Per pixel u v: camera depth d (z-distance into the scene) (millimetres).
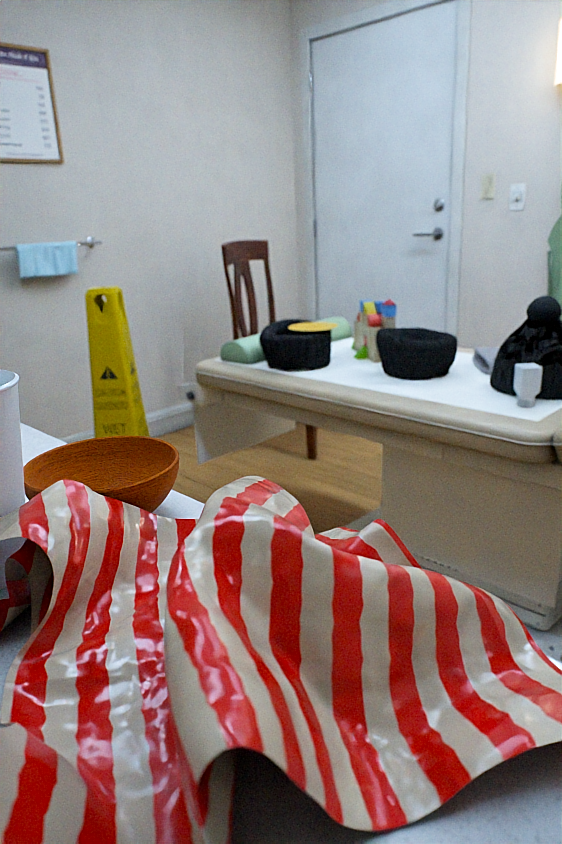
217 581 303
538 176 2873
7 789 223
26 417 2965
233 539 316
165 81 3139
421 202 3320
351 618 304
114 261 3131
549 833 243
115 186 3058
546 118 2788
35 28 2667
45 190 2826
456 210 3176
